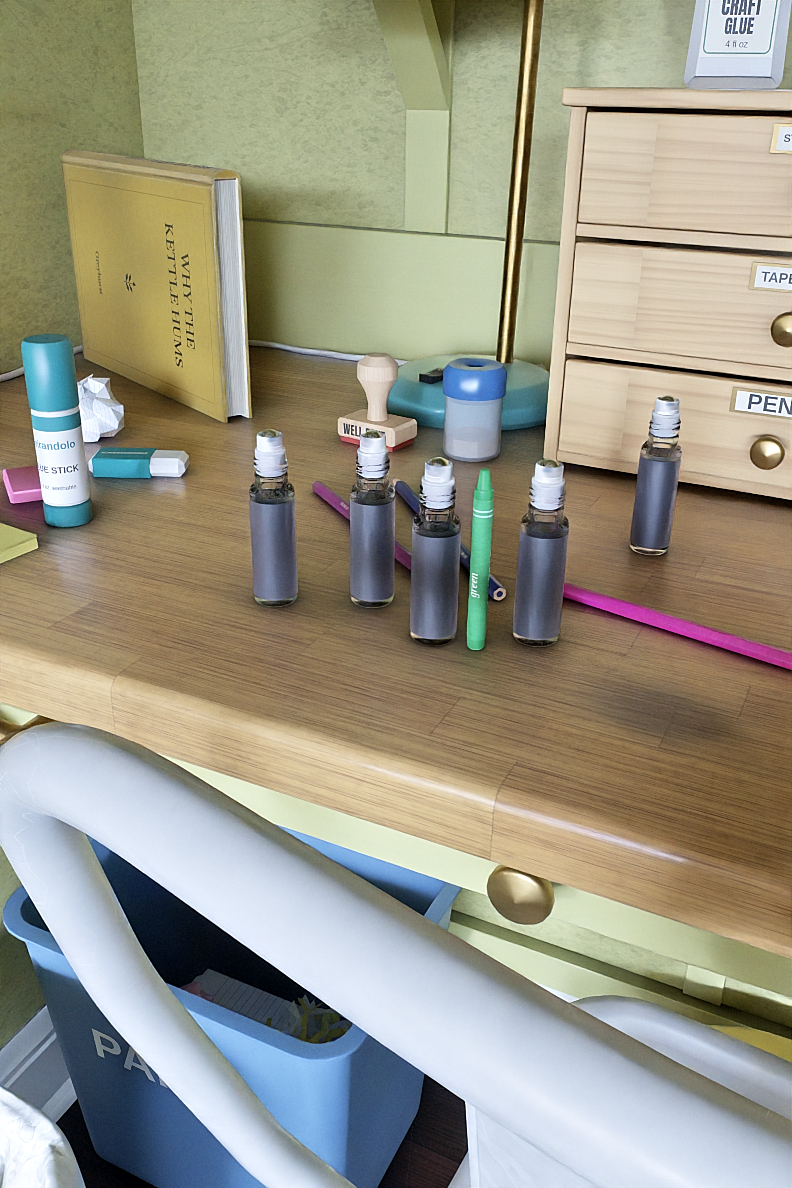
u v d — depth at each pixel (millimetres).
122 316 823
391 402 753
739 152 545
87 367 876
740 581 515
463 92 810
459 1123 1100
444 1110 1114
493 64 792
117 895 1056
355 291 895
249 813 214
